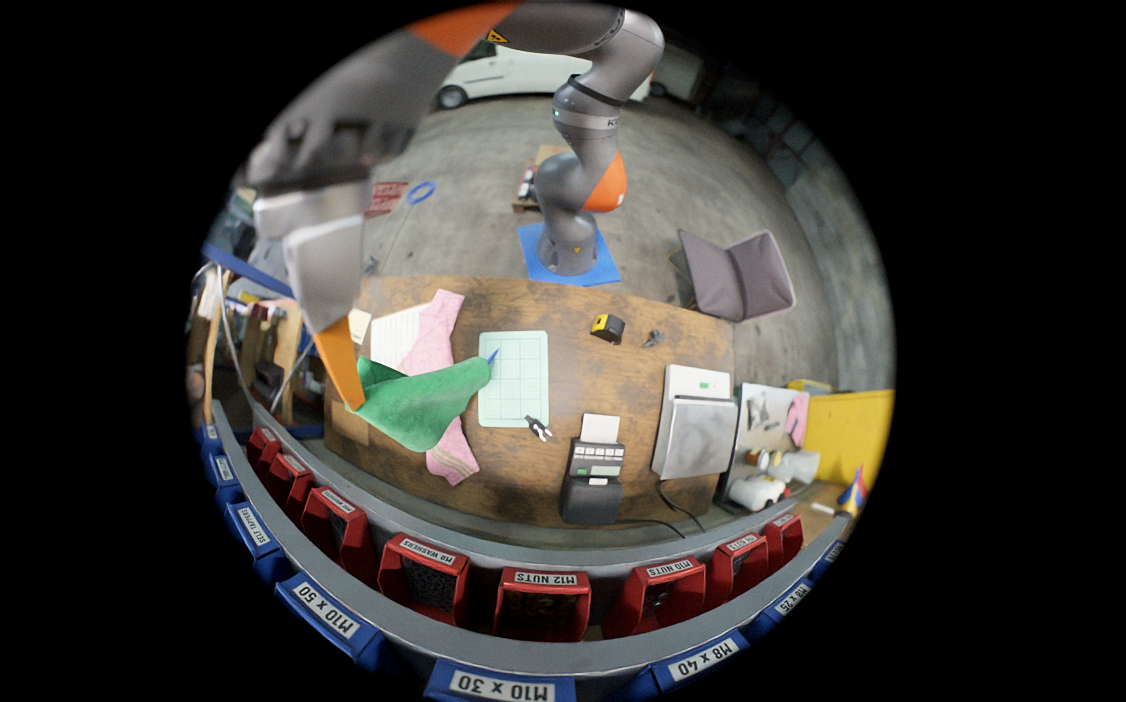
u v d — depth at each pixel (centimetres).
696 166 188.9
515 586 14.6
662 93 237.8
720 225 169.4
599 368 58.9
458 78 150.9
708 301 113.0
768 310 96.1
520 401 57.8
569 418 57.2
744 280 109.5
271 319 47.7
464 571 16.3
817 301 156.1
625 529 52.7
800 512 23.5
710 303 114.5
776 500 34.4
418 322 61.4
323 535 14.7
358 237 6.6
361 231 6.6
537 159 146.1
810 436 50.9
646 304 61.3
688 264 120.9
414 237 169.3
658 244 163.1
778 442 55.6
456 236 167.0
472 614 16.1
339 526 17.0
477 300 62.3
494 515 53.3
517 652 5.5
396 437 23.7
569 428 56.8
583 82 15.9
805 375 140.3
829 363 139.5
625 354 59.3
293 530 7.0
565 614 15.2
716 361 58.3
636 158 185.2
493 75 156.4
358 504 19.5
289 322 51.9
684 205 172.3
